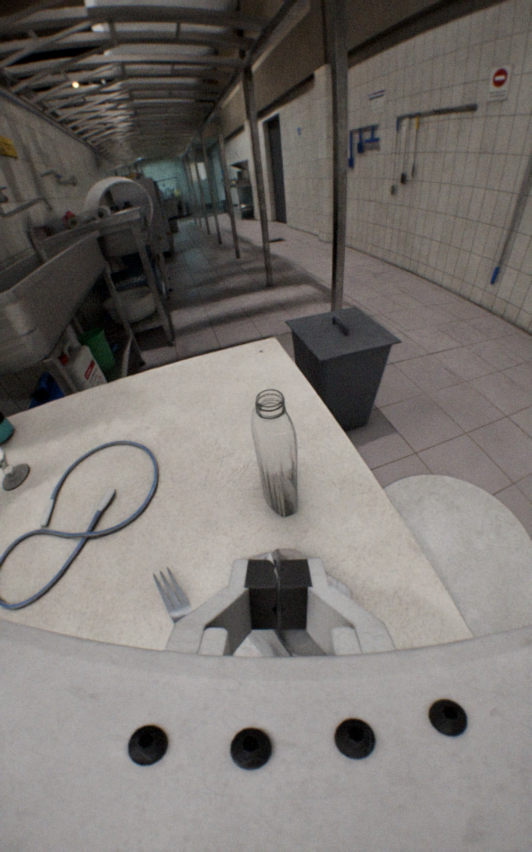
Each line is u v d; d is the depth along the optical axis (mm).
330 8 603
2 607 285
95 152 3059
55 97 1582
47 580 310
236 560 93
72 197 1966
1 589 301
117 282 2101
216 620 67
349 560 300
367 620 62
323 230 3764
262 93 3706
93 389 600
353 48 1794
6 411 885
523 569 730
